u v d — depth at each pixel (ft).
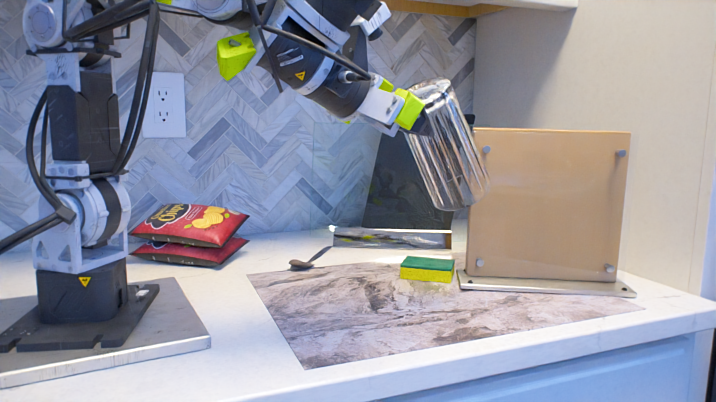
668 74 2.607
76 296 1.891
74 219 1.799
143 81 1.613
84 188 1.835
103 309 1.918
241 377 1.690
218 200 3.536
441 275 2.634
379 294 2.464
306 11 1.489
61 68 1.785
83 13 1.746
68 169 1.804
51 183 1.835
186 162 3.424
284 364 1.782
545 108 3.424
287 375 1.707
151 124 3.294
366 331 2.044
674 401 2.452
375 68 3.822
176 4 1.617
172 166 3.394
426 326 2.099
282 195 3.699
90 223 1.846
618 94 2.890
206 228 2.834
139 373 1.707
